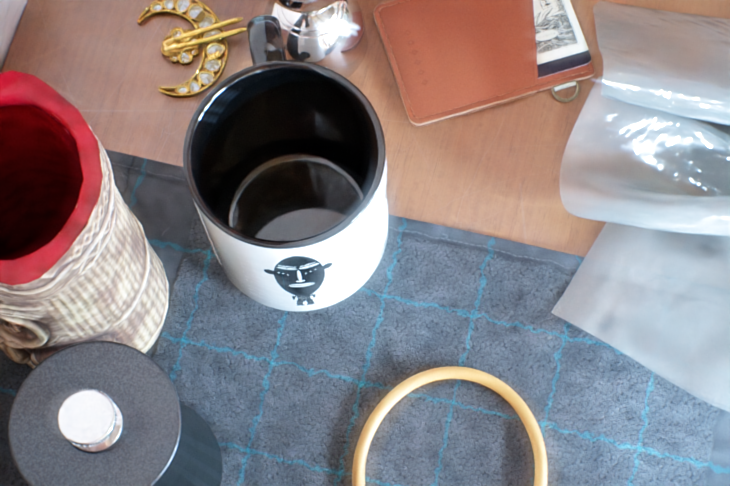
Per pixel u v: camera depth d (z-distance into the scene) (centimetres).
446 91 69.1
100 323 58.6
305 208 66.9
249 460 64.1
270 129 65.1
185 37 70.1
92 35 71.0
